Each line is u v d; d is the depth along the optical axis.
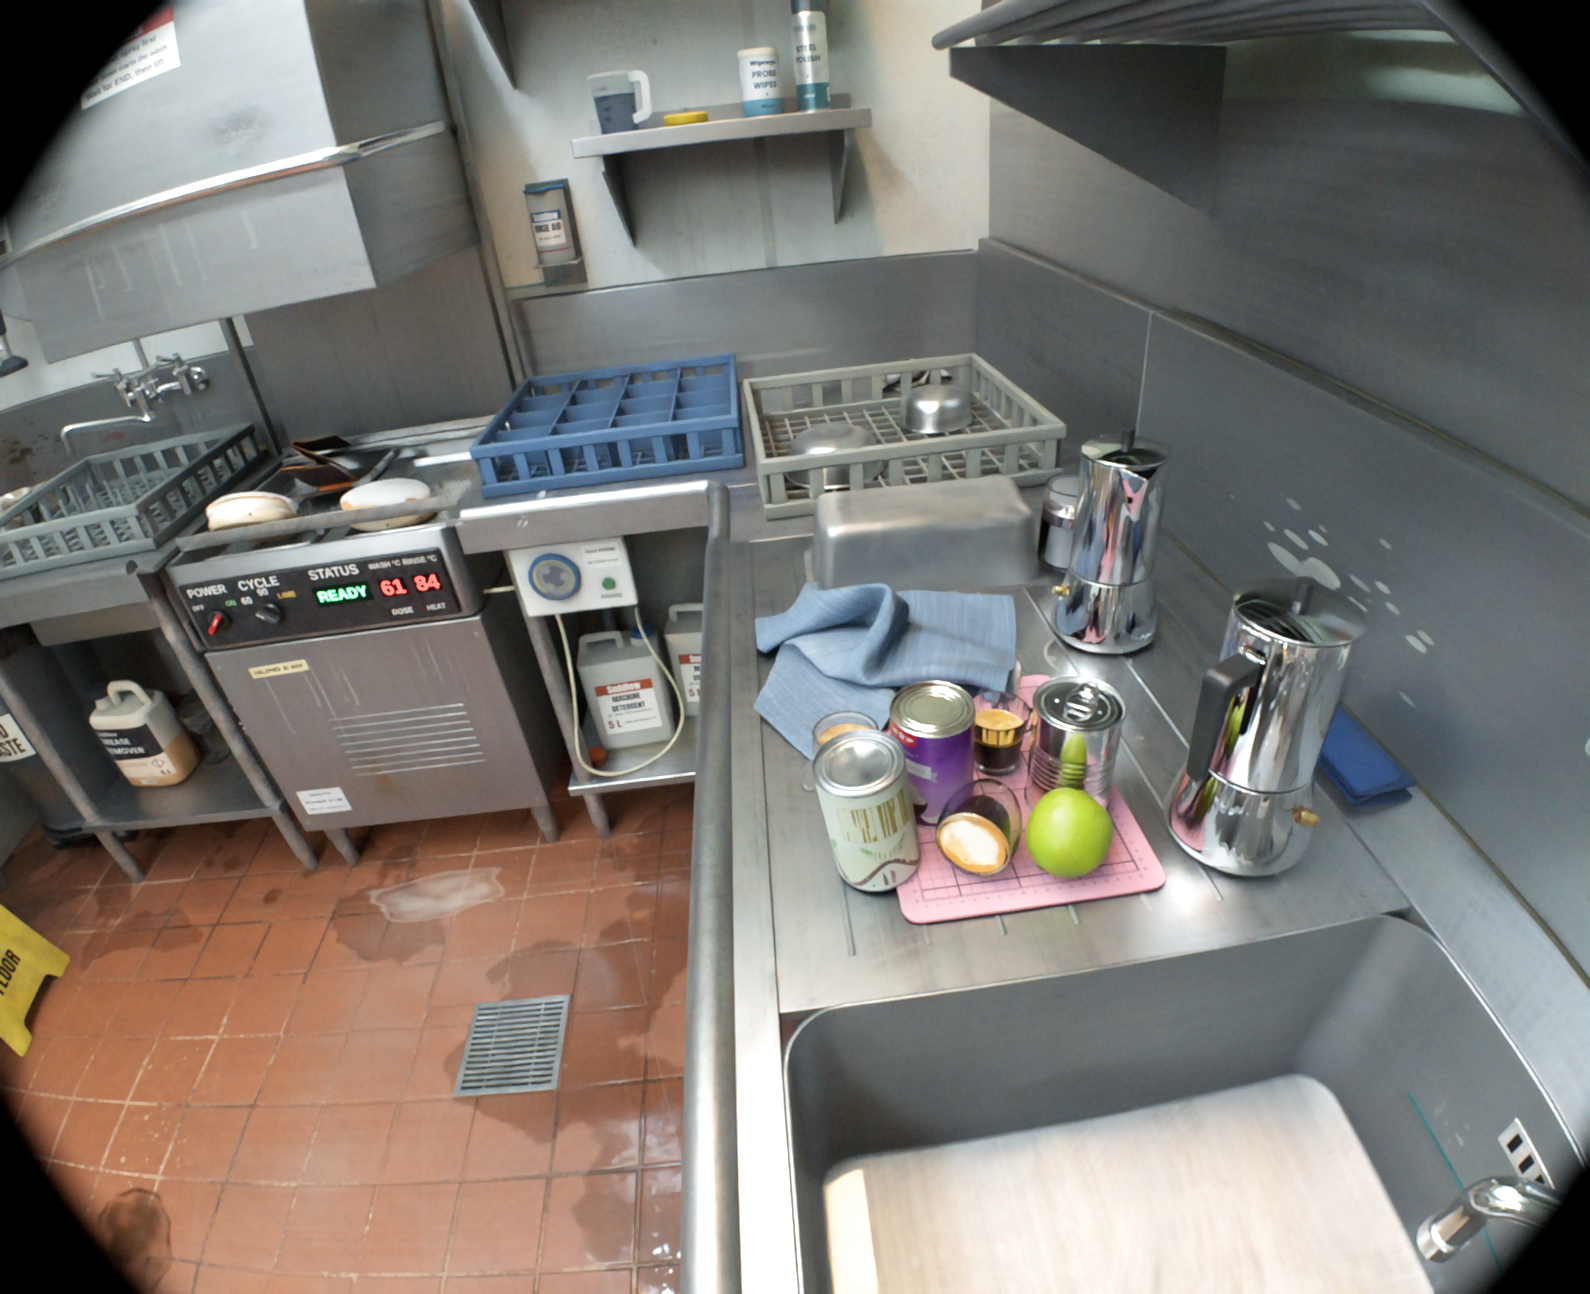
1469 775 0.628
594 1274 1.146
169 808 1.789
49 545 1.547
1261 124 0.819
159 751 1.804
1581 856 0.515
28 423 1.816
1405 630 0.691
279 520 1.483
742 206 1.792
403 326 1.787
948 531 1.018
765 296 1.880
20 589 1.359
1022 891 0.642
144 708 1.765
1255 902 0.615
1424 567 0.658
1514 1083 0.476
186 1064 1.462
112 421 1.693
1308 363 0.823
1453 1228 0.306
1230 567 0.983
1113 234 1.234
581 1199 1.244
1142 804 0.715
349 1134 1.345
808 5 1.399
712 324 1.904
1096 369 1.301
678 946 1.656
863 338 1.955
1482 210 0.557
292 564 1.434
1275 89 0.781
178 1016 1.557
